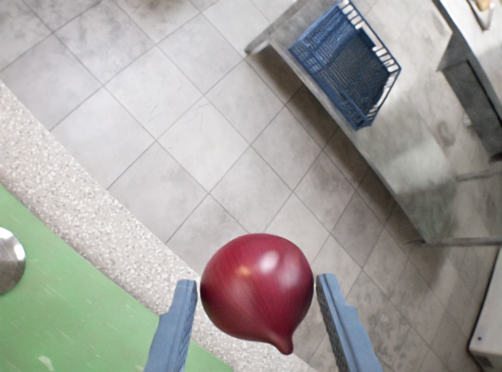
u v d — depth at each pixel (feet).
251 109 5.187
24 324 0.986
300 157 5.497
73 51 4.040
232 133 4.971
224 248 0.677
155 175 4.351
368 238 5.989
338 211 5.724
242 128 5.063
